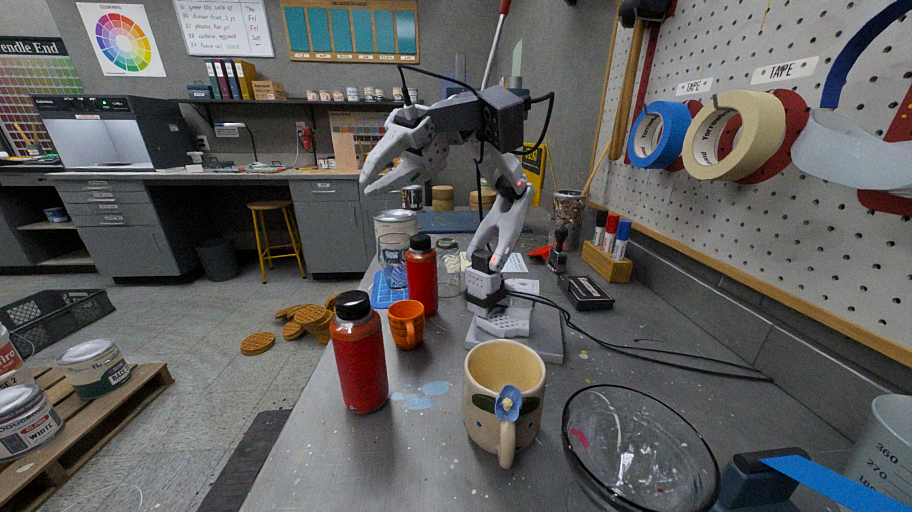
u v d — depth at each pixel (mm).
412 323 440
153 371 1458
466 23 2401
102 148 2415
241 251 3004
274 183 2240
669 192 597
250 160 2671
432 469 306
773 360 415
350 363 325
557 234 704
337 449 324
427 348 476
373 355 333
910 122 289
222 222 2836
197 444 1249
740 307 460
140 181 2158
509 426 265
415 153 315
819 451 327
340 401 381
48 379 1406
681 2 559
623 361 453
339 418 359
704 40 512
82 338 1871
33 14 3717
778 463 238
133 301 2276
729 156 403
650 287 660
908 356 290
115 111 2061
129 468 1159
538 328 498
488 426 295
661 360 455
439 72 2519
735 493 252
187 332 1936
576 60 1053
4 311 1890
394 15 2342
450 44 2448
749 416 366
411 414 365
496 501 280
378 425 351
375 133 2667
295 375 1605
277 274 2722
